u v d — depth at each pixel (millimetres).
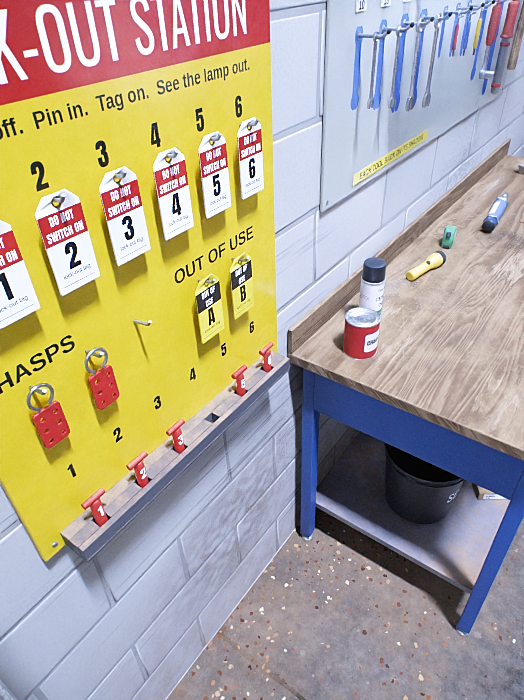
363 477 1934
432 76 1551
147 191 789
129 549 1122
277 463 1632
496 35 1897
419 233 1936
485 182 2360
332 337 1461
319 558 1897
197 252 933
